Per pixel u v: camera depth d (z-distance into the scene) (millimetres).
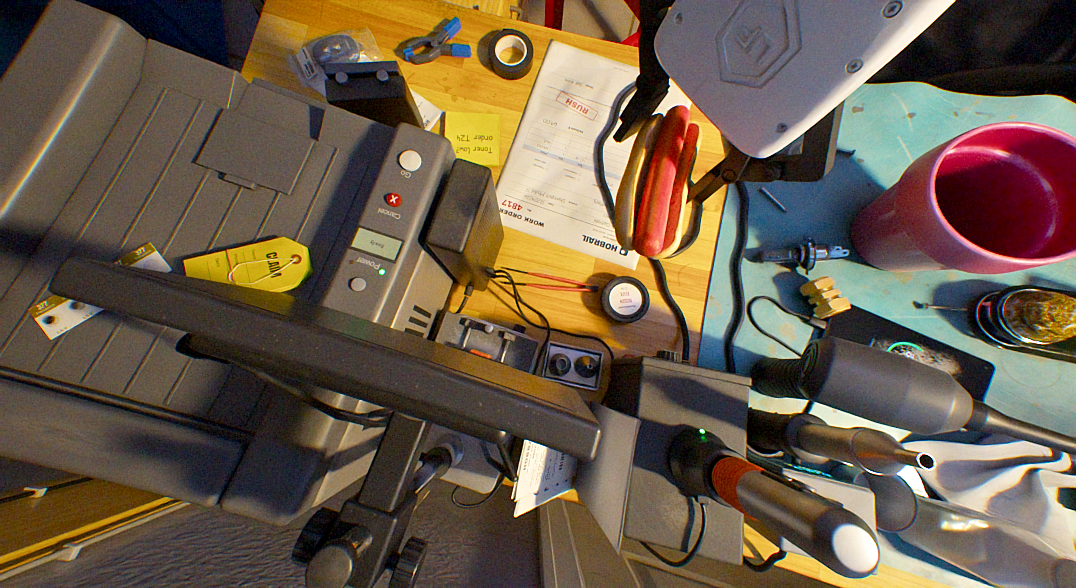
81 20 380
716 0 225
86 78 375
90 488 655
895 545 492
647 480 362
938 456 503
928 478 502
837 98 215
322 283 375
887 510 475
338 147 398
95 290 141
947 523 440
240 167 389
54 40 377
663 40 252
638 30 1374
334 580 201
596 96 591
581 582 684
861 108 587
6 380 335
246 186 383
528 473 370
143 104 401
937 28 969
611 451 401
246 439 345
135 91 403
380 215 356
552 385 205
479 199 365
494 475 468
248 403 356
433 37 589
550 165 572
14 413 325
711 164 575
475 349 483
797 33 210
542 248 550
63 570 510
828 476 427
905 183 458
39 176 365
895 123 582
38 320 364
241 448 324
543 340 527
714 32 231
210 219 384
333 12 606
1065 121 582
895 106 583
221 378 359
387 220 355
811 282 516
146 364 361
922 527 462
